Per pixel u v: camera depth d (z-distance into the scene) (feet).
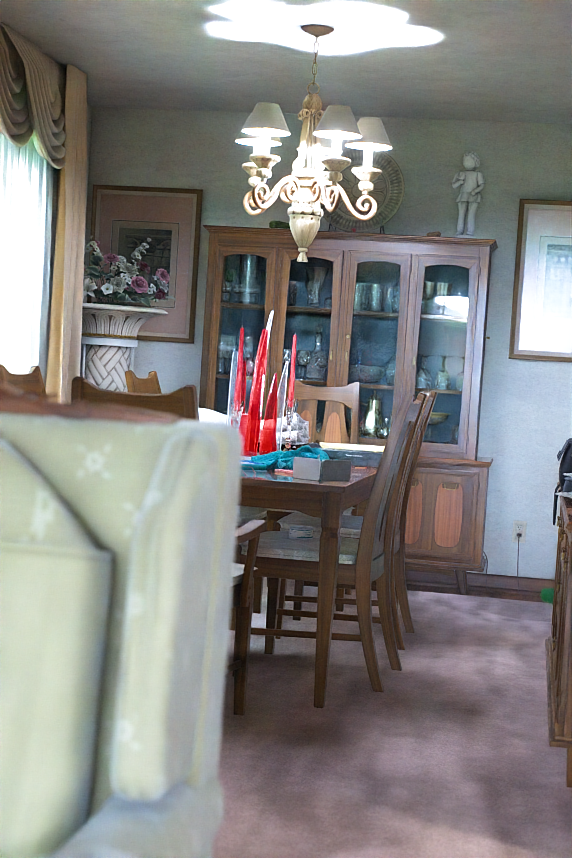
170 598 5.605
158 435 6.223
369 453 18.782
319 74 21.895
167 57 21.368
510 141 24.916
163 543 5.618
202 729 6.110
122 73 22.835
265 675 17.120
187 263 25.892
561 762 14.106
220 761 13.368
